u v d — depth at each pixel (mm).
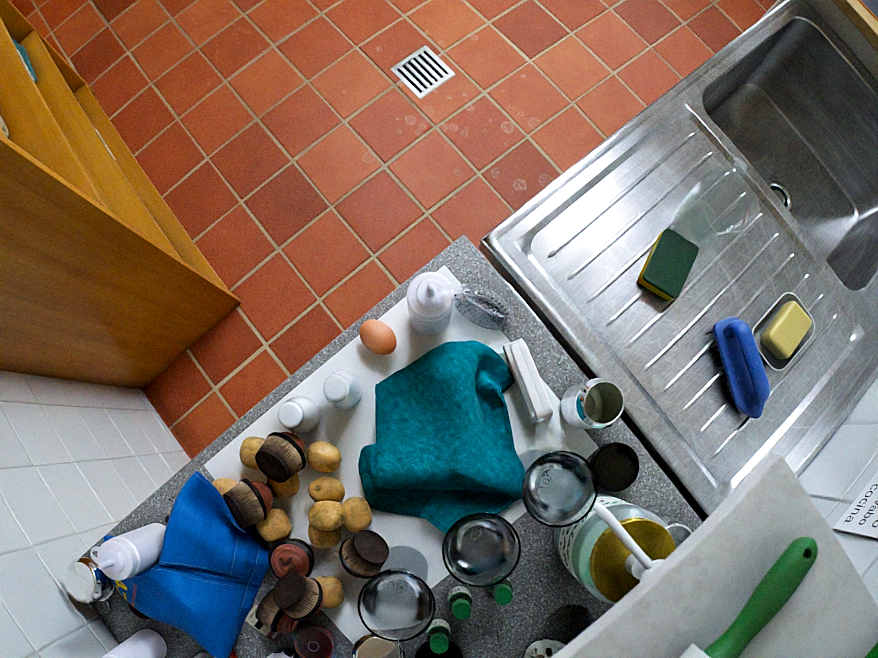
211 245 1860
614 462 863
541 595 852
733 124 1269
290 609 756
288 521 844
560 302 923
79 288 1091
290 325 1829
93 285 1125
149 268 1250
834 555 426
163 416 1786
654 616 421
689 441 900
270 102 1929
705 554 428
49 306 1052
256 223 1872
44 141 1016
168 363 1787
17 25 1411
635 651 418
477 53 1954
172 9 1991
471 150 1903
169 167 1898
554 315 919
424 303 742
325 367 897
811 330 902
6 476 872
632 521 674
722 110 1274
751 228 948
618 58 1957
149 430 1632
